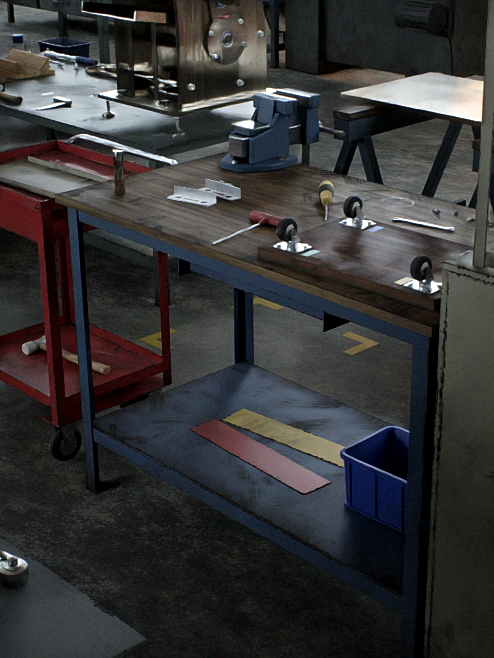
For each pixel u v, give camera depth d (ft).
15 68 18.446
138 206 10.064
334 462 10.458
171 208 10.001
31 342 12.765
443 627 8.346
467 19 25.490
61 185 11.570
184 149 15.101
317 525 9.568
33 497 11.354
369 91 17.004
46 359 12.663
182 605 9.797
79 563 10.359
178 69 15.125
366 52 27.333
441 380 7.744
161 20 14.852
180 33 14.946
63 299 13.416
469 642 8.201
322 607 9.745
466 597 8.106
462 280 7.398
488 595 7.953
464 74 25.921
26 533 10.796
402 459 10.039
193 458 10.571
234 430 11.015
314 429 11.024
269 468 10.380
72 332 13.298
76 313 10.801
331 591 9.940
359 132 16.385
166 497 11.319
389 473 9.326
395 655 9.187
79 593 5.153
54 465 11.897
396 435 10.022
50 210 10.897
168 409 11.429
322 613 9.673
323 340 14.545
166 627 9.539
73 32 34.270
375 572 8.976
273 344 14.459
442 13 25.117
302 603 9.797
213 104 15.457
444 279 7.500
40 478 11.672
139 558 10.414
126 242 15.986
